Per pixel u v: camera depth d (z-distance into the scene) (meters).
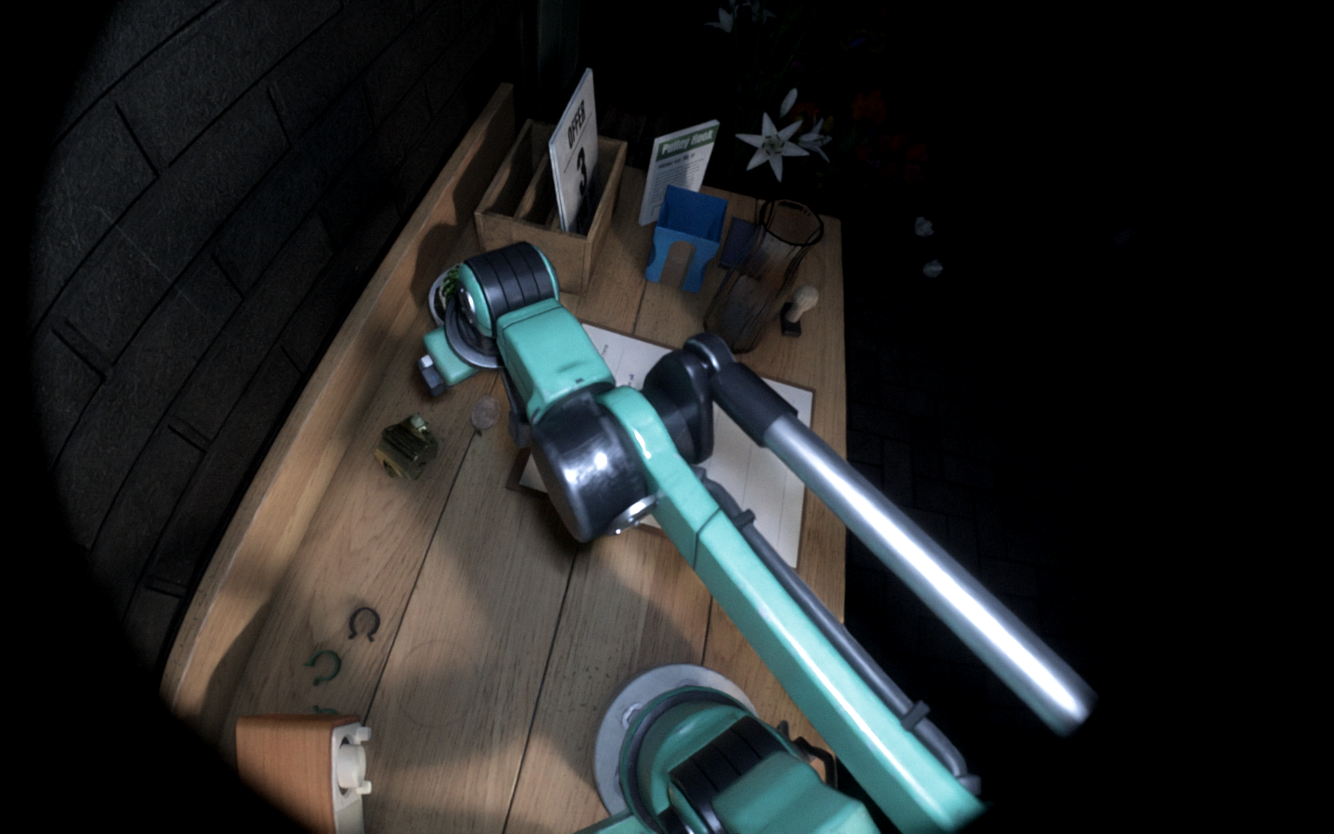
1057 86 3.248
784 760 0.226
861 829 0.167
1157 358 2.018
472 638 0.460
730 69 1.421
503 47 0.764
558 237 0.604
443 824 0.372
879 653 1.282
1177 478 1.691
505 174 0.653
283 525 0.444
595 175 0.709
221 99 0.306
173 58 0.261
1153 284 1.947
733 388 0.194
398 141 0.547
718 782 0.245
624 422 0.208
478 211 0.603
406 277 0.585
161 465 0.324
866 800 1.079
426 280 0.641
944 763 0.127
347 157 0.465
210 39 0.282
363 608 0.453
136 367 0.289
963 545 1.471
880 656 1.278
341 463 0.531
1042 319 2.037
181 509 0.349
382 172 0.532
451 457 0.551
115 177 0.246
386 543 0.495
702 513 0.186
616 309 0.686
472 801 0.386
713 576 0.183
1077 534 1.525
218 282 0.347
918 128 2.694
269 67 0.339
